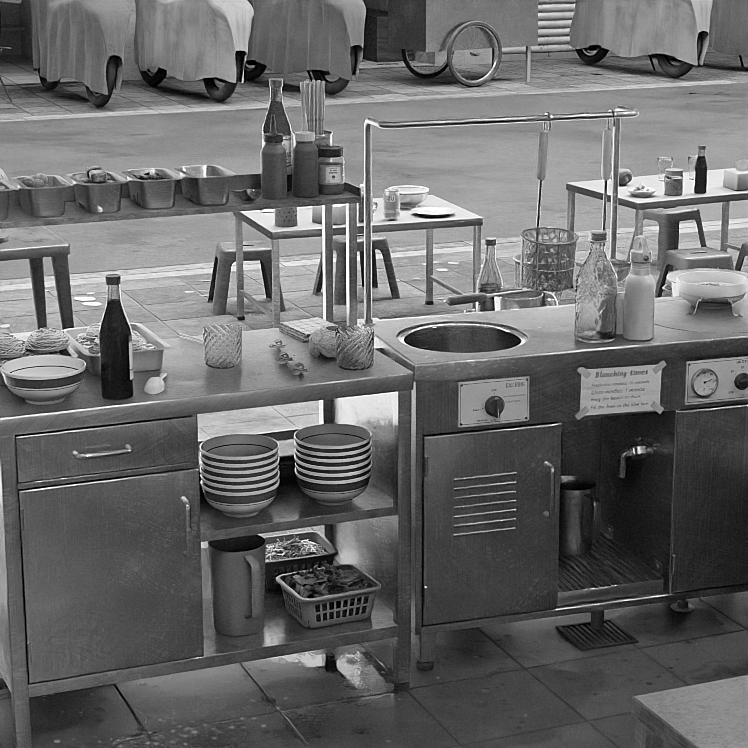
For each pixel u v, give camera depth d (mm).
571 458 4788
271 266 7827
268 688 4286
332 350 4170
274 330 4452
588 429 4782
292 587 4256
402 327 4478
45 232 7224
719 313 4608
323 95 4316
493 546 4323
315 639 4155
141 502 3920
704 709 2463
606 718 4133
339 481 4127
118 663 3988
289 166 4305
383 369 4109
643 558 4624
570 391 4293
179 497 3950
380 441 4266
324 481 4127
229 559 4114
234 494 4052
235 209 4156
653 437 4515
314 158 4227
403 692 4264
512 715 4149
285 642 4135
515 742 4022
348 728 4087
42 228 7299
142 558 3951
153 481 3919
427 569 4285
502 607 4370
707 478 4459
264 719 4131
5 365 3883
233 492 4052
